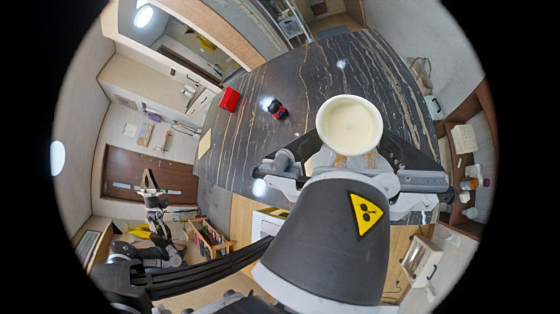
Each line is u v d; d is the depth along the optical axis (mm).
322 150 266
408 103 151
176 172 1966
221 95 776
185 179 2130
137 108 1037
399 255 353
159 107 1119
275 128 368
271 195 317
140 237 671
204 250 1020
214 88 892
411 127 145
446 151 239
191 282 149
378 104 200
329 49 314
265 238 517
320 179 53
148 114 1152
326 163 253
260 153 380
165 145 1682
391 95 180
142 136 1267
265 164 110
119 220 659
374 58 210
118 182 876
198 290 482
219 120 652
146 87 825
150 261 149
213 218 1732
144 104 950
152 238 211
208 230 1543
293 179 88
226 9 299
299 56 395
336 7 1051
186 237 1248
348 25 1022
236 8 347
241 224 1319
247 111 489
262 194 336
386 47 181
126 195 979
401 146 61
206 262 246
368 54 222
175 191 1912
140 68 666
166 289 84
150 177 270
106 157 691
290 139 326
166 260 215
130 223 805
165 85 1056
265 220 610
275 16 867
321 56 328
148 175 267
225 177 469
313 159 274
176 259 248
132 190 1106
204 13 242
